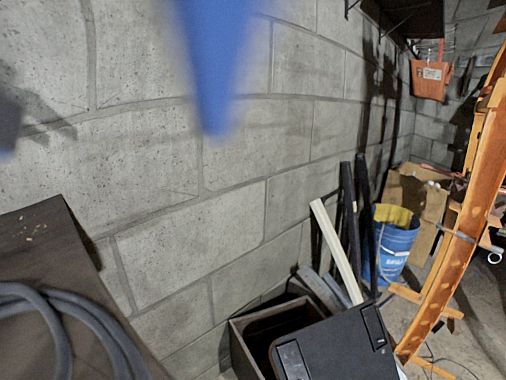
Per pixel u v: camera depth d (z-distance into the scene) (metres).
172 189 0.479
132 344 0.115
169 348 0.609
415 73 1.431
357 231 1.024
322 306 0.910
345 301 0.886
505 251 1.541
